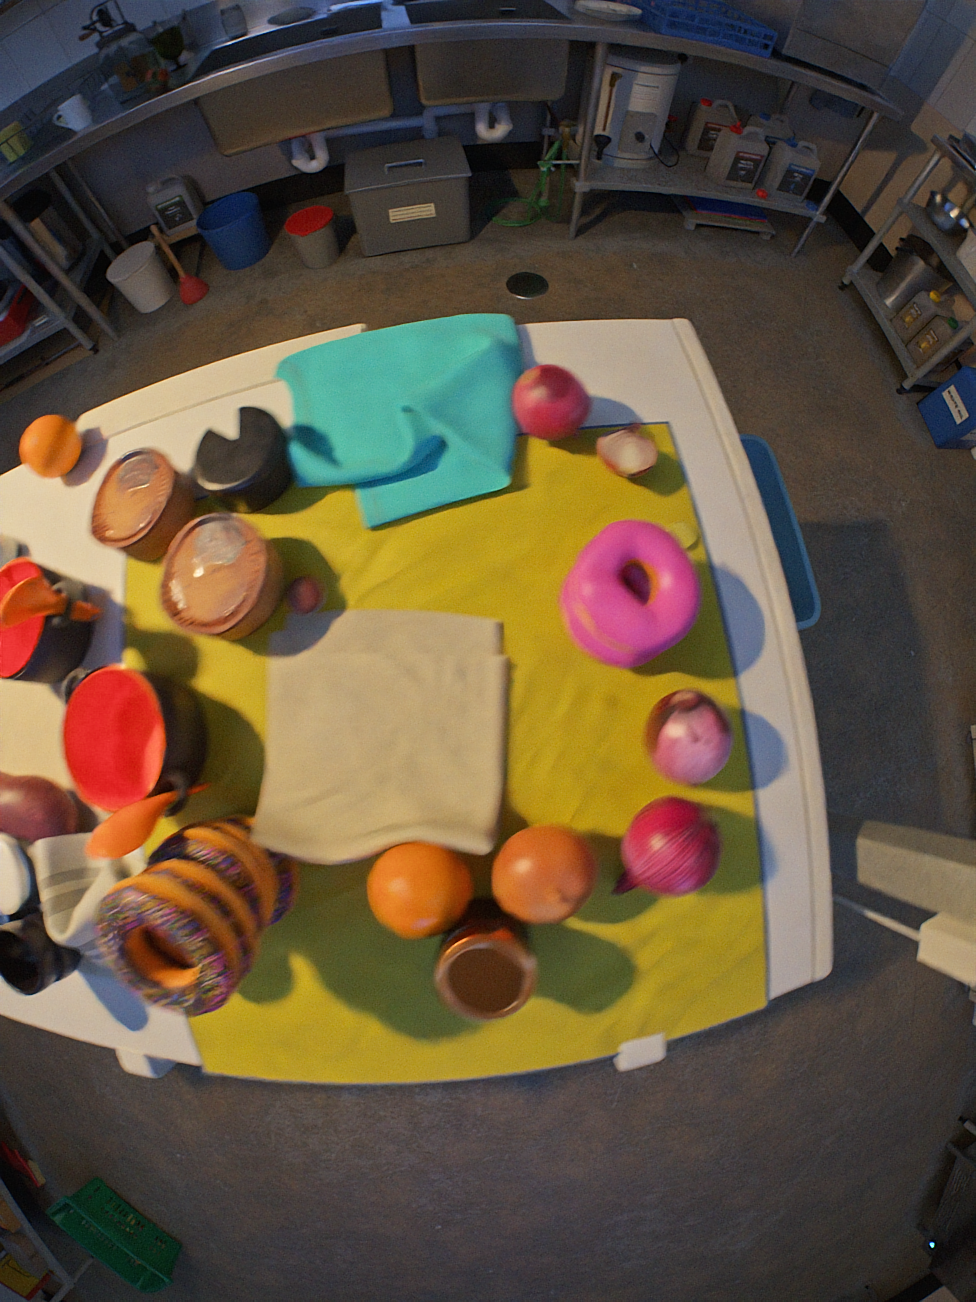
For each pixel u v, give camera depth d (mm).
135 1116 1016
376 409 437
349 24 788
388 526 428
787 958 361
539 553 423
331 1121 1057
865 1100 1013
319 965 364
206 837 293
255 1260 882
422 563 422
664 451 440
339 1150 1033
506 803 389
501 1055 350
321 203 1634
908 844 369
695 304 1511
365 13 757
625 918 372
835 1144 980
